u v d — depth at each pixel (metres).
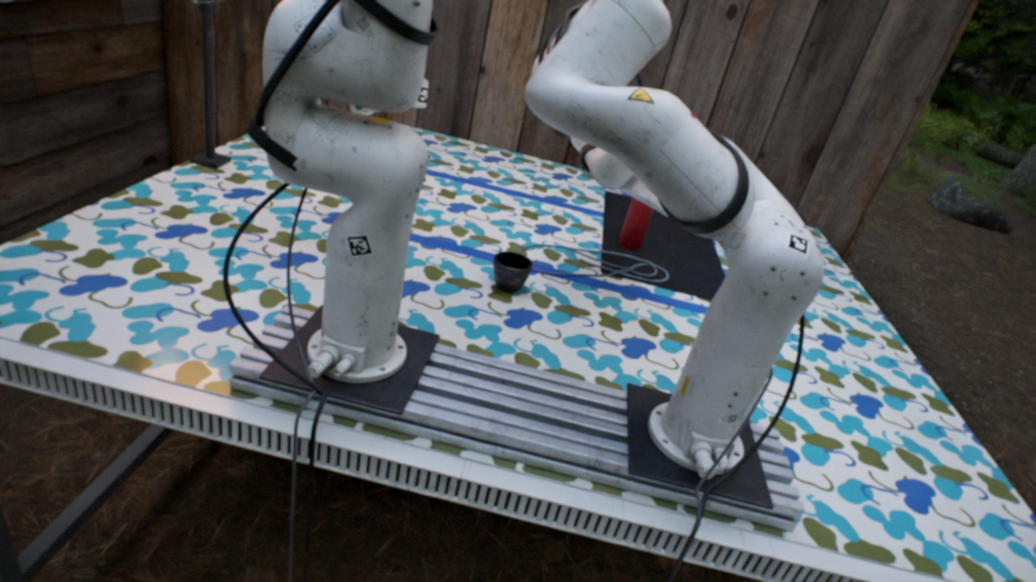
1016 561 0.808
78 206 1.958
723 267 1.468
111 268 0.942
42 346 0.768
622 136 0.613
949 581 0.757
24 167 1.727
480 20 1.966
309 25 0.574
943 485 0.917
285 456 0.757
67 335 0.795
